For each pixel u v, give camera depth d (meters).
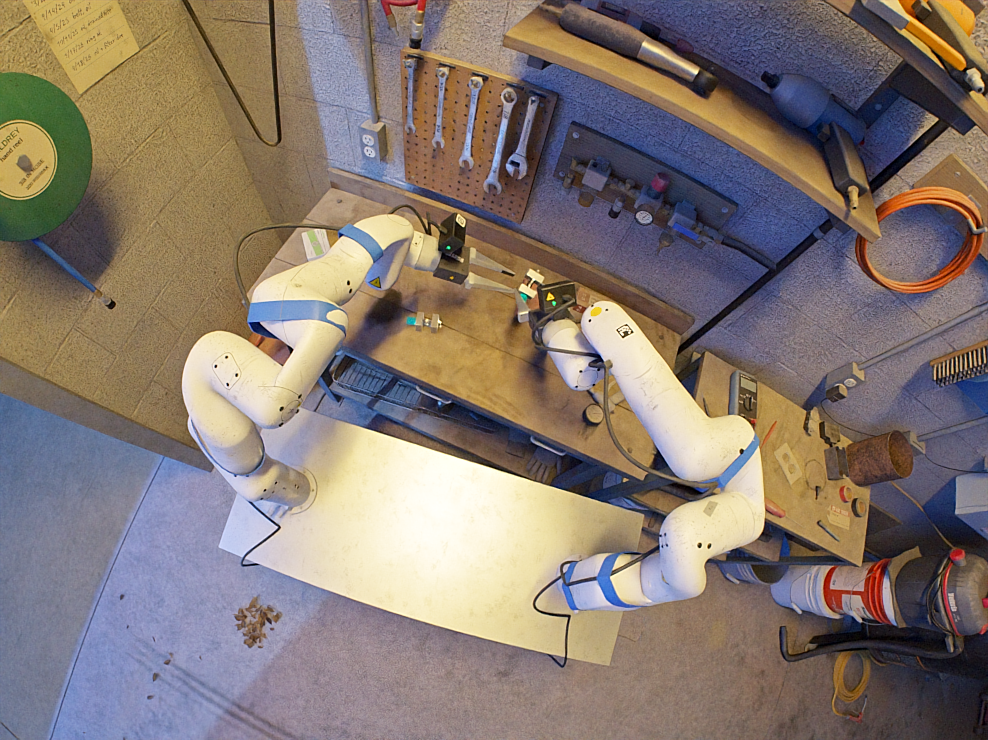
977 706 1.828
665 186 0.714
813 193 0.431
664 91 0.424
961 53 0.197
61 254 0.715
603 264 1.072
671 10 0.450
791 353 1.016
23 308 0.671
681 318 1.070
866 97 0.413
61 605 1.413
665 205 0.765
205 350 0.477
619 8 0.423
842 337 0.866
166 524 1.602
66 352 0.842
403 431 1.856
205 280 1.281
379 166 1.031
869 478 1.007
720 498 0.526
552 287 0.702
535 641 0.974
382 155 0.952
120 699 1.357
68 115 0.482
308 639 1.573
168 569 1.554
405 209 1.116
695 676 1.718
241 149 1.116
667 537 0.507
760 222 0.728
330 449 1.034
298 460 1.016
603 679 1.674
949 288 0.581
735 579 1.789
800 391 1.132
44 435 1.596
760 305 0.929
